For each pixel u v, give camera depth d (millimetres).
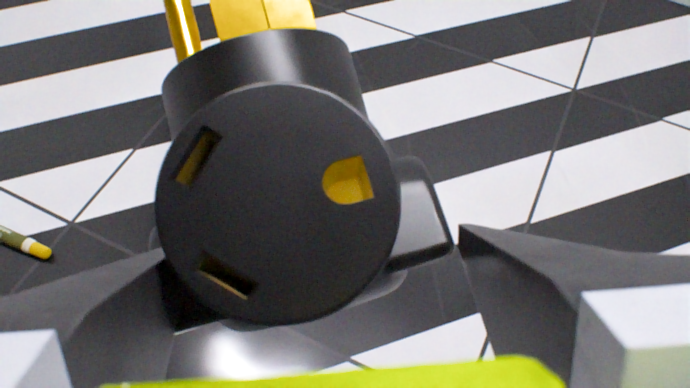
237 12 142
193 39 157
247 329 134
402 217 135
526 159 501
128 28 584
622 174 494
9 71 548
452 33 590
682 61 575
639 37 593
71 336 69
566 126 523
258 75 131
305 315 99
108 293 84
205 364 396
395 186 103
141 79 545
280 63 132
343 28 590
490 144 509
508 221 465
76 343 71
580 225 465
